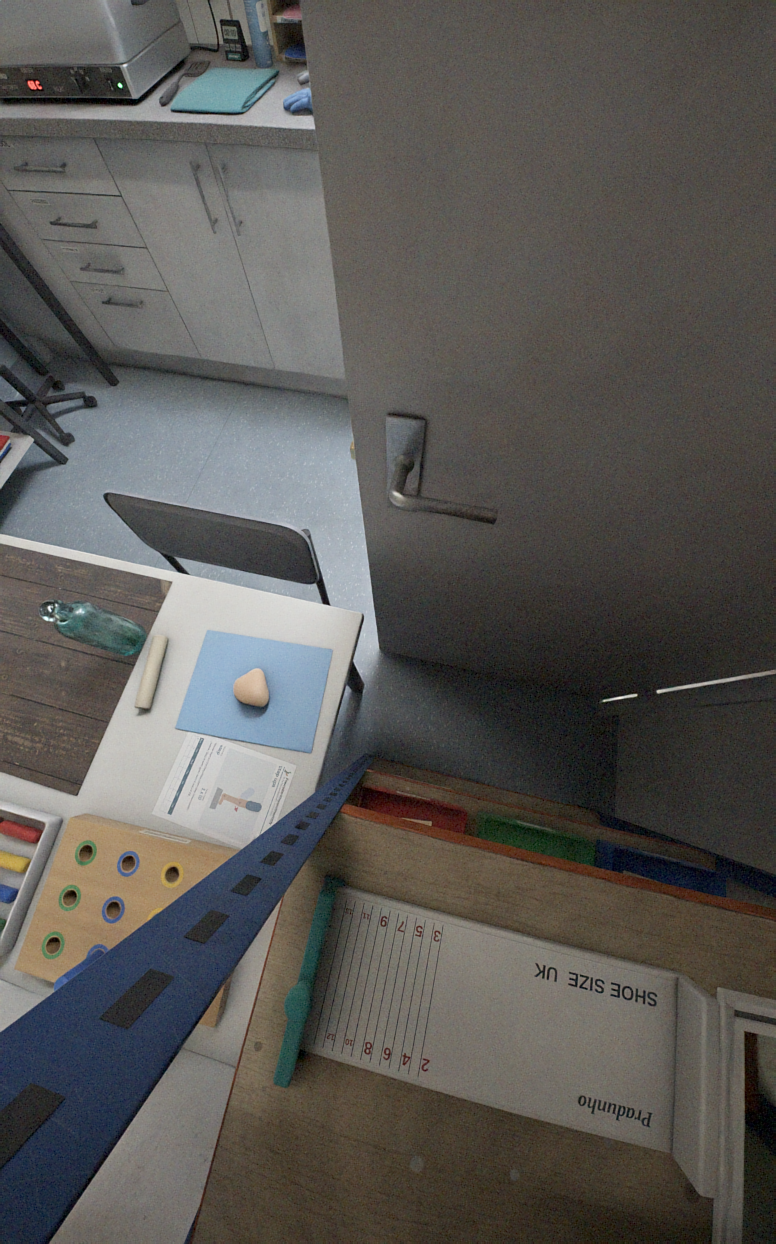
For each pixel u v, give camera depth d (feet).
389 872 1.107
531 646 3.008
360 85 0.548
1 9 2.762
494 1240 0.833
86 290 4.896
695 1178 0.784
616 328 0.784
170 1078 1.350
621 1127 0.878
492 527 1.588
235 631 2.084
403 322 0.879
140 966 0.330
